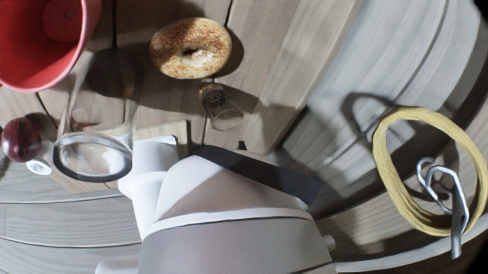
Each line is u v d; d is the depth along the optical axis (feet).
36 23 0.194
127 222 1.207
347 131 0.697
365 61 0.532
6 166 0.899
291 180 0.197
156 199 0.744
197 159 0.285
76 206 1.119
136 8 0.401
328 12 0.462
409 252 0.310
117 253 0.951
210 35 0.517
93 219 1.102
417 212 0.212
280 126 0.901
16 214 0.632
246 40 0.684
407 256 0.309
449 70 0.207
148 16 0.447
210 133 1.161
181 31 0.479
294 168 1.083
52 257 0.587
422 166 0.295
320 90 0.798
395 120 0.240
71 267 0.628
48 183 1.132
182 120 0.945
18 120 0.362
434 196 0.190
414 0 0.194
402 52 0.367
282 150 1.173
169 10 0.459
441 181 0.216
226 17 0.562
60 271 0.520
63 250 0.720
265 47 0.748
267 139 1.031
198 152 0.307
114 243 1.013
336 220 0.605
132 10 0.401
